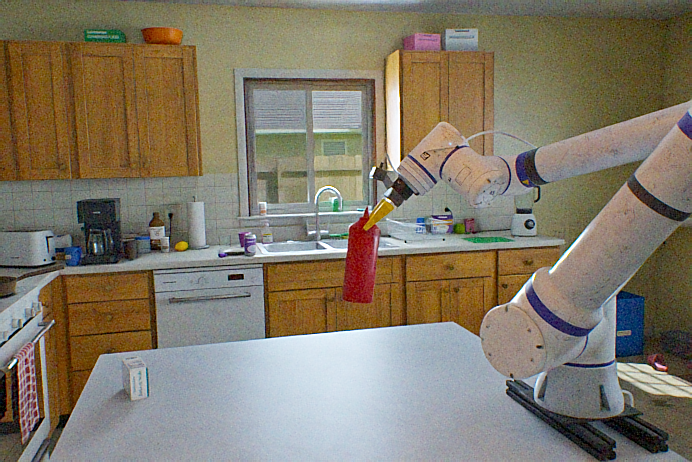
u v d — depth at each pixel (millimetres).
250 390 1709
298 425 1473
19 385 2173
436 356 1968
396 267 3663
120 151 3508
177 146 3577
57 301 3259
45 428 2721
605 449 1269
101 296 3290
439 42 3994
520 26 4343
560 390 1401
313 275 3556
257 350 2077
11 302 2388
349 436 1407
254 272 3456
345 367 1882
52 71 3380
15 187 3695
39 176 3418
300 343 2146
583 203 4603
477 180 1360
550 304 1197
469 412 1526
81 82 3419
